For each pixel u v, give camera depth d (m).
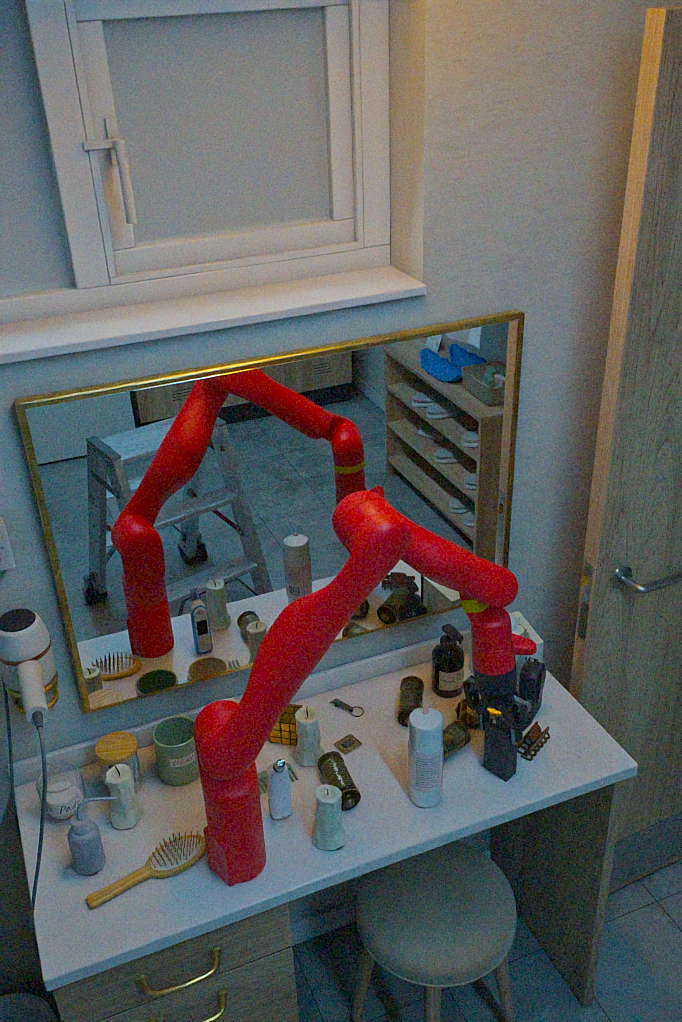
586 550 1.909
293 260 1.729
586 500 2.099
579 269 1.815
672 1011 2.222
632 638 2.050
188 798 1.805
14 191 1.531
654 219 1.570
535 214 1.725
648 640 2.079
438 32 1.511
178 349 1.586
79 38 1.459
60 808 1.739
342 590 1.384
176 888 1.633
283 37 1.586
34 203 1.550
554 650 2.287
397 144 1.675
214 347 1.608
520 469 1.987
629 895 2.493
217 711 1.516
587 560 1.915
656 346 1.699
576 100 1.654
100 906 1.609
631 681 2.118
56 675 1.686
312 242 1.744
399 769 1.846
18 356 1.476
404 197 1.694
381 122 1.675
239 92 1.598
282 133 1.655
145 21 1.499
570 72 1.626
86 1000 1.571
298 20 1.582
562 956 2.274
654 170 1.526
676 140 1.519
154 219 1.639
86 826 1.621
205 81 1.571
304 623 1.407
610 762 1.843
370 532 1.352
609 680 2.081
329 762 1.805
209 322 1.566
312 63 1.622
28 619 1.606
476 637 1.658
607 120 1.694
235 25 1.550
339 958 2.369
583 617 1.978
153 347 1.568
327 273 1.765
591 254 1.809
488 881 1.997
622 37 1.633
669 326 1.691
